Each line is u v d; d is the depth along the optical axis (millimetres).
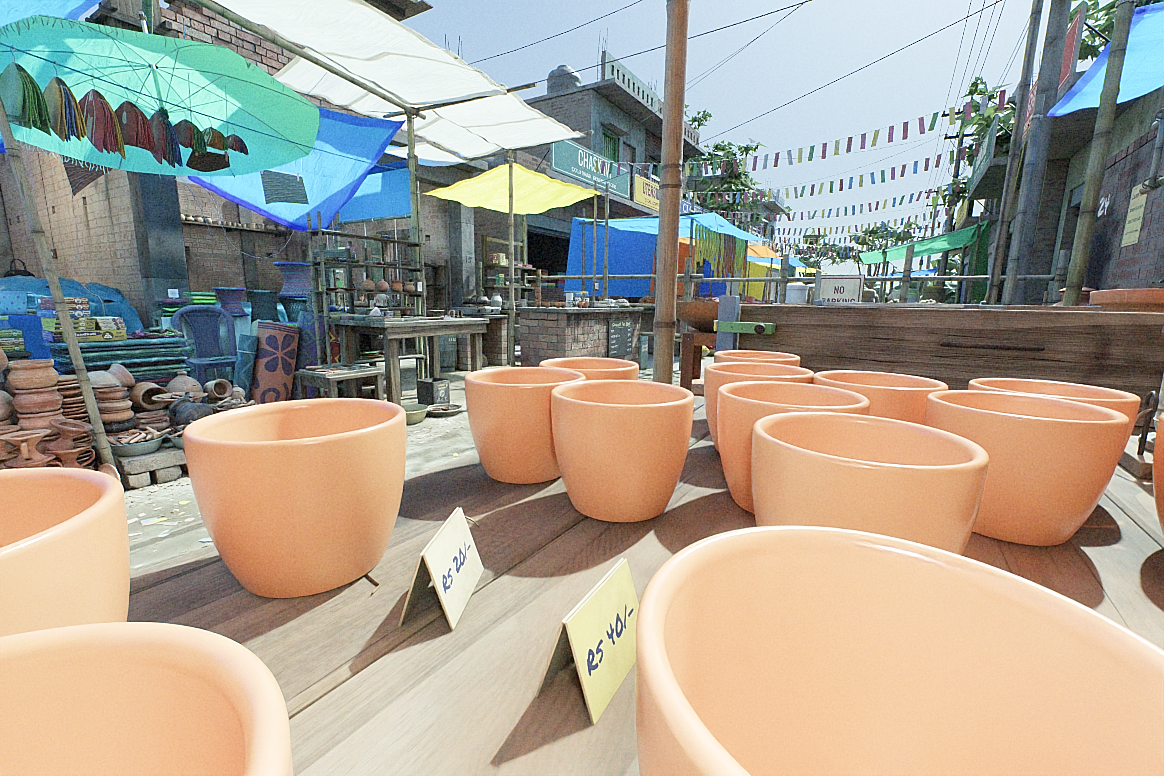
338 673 234
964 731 147
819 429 345
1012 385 522
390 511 314
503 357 7093
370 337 4827
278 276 11102
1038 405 421
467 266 8504
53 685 109
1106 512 432
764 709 168
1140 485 500
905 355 990
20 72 2074
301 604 285
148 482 2469
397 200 4718
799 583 168
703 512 418
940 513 237
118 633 112
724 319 1136
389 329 3414
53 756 111
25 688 108
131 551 1847
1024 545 370
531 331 5511
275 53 5696
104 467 2313
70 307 2836
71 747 112
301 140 3487
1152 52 2196
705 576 153
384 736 200
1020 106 2299
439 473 501
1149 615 288
